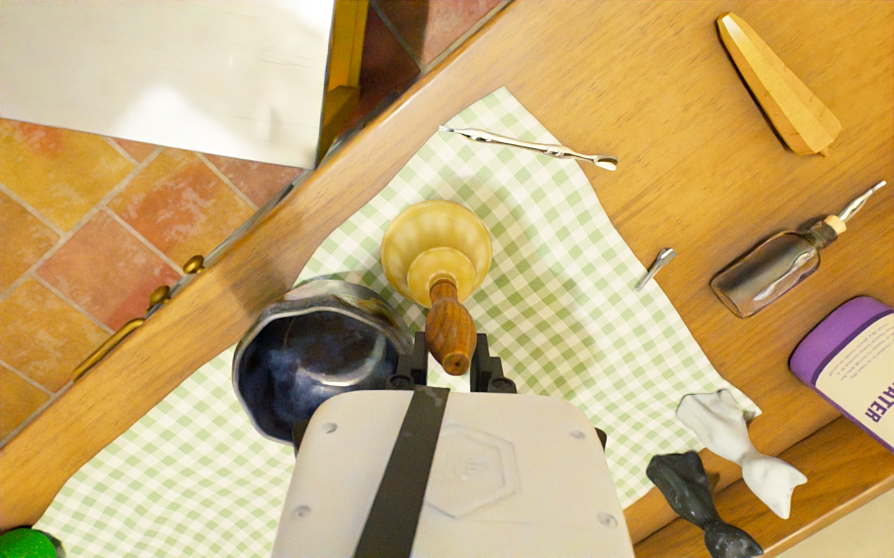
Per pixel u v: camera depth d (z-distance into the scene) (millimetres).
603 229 385
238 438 422
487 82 336
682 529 515
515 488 144
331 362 388
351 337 382
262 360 356
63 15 408
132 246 1228
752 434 493
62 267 1228
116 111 439
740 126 368
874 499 459
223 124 454
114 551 454
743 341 446
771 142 376
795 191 394
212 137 457
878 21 350
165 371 391
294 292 330
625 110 354
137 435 409
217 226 1233
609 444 474
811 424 497
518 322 409
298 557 122
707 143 371
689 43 341
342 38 970
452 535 126
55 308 1265
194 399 402
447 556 121
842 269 429
